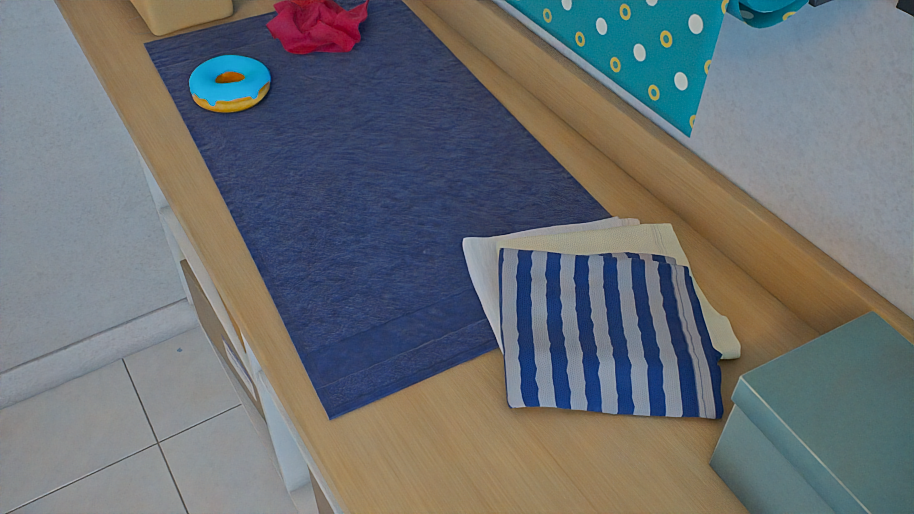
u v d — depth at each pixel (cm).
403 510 64.1
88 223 160.8
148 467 167.0
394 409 70.7
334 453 67.6
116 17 117.1
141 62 108.9
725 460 64.6
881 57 63.0
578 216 87.5
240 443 171.1
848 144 68.6
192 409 176.9
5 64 133.8
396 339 75.5
